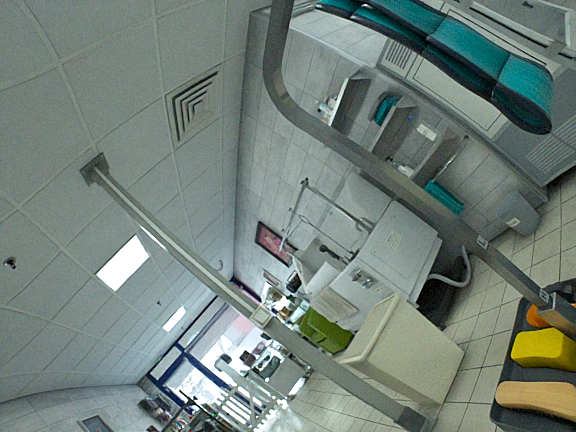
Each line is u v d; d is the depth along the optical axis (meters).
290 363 4.766
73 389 3.025
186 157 2.640
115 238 2.388
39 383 2.369
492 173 1.729
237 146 3.391
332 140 0.431
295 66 2.155
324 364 1.395
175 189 2.812
